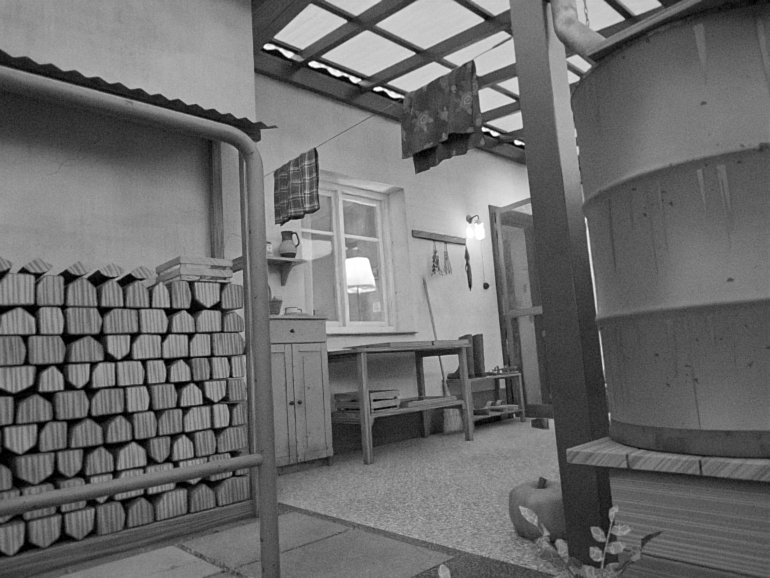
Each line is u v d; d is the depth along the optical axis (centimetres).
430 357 467.9
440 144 209.7
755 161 102.0
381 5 332.0
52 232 231.1
